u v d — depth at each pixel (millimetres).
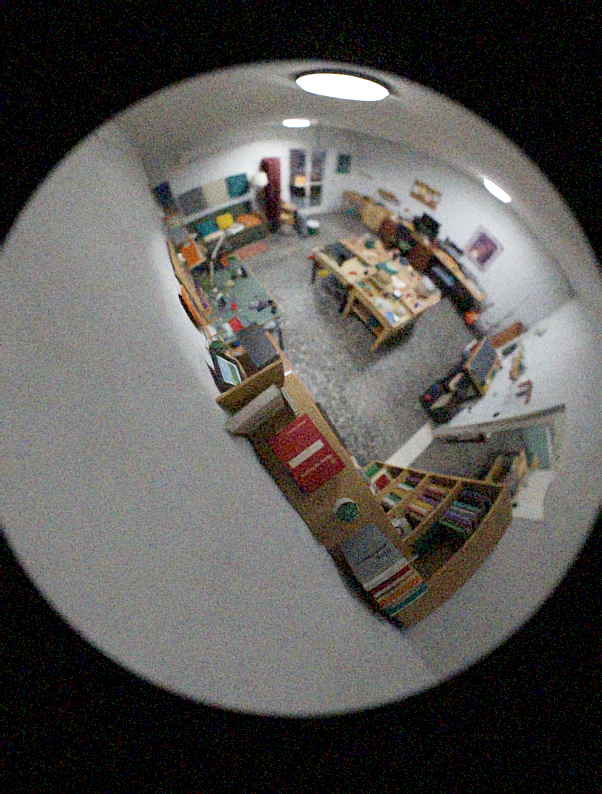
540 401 668
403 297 1961
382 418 2395
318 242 3379
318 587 241
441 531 668
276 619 99
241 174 2070
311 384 2508
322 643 85
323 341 2680
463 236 2003
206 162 1457
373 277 2099
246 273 1861
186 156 1061
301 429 576
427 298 2046
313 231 3341
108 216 144
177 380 319
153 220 699
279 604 128
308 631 101
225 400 534
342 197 3673
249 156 1709
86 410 86
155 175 1113
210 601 74
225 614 70
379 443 2306
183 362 403
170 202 1839
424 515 810
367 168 2371
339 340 2690
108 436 102
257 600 113
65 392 67
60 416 56
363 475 1284
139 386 185
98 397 106
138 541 70
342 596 275
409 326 2808
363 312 2573
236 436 510
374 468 1981
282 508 460
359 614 231
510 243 1093
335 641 97
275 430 651
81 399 83
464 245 2137
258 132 1152
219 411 491
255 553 193
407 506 1012
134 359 195
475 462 2170
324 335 2707
